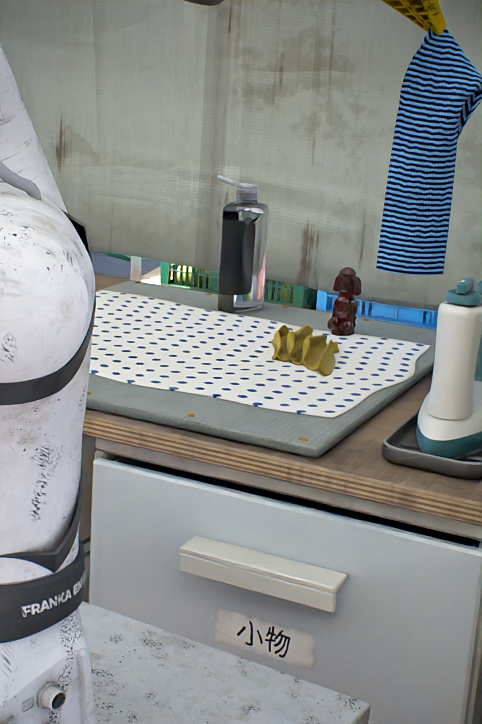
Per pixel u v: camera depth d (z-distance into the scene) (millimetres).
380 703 1024
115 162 1803
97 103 1789
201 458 1044
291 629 1048
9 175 678
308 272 1698
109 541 1117
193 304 1515
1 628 735
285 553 1034
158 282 5200
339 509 1540
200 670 921
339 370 1247
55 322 631
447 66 1202
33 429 702
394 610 998
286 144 1673
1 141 727
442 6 1531
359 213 1631
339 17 1589
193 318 1436
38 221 644
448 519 968
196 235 1752
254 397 1132
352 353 1319
